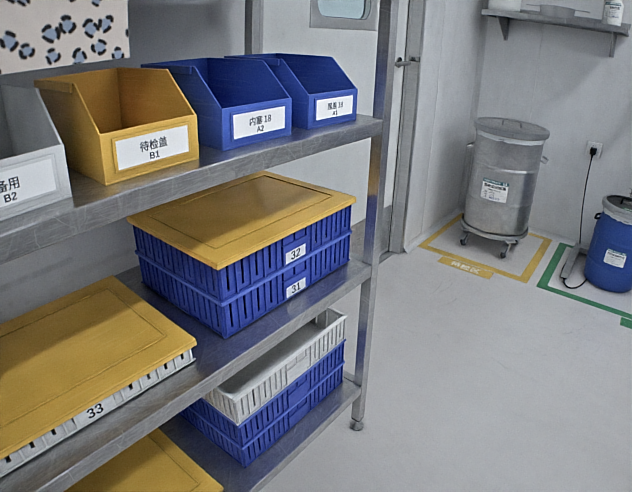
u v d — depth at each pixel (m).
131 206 0.510
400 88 2.079
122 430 0.586
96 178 0.526
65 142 0.563
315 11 1.447
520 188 2.292
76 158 0.551
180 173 0.562
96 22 0.385
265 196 1.002
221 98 0.850
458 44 2.336
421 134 2.258
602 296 2.113
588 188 2.505
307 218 0.902
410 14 1.933
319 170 1.747
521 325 1.884
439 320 1.905
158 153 0.560
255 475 0.960
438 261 2.387
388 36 0.864
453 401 1.473
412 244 2.535
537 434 1.329
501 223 2.379
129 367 0.640
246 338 0.812
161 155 0.565
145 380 0.662
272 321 0.864
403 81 2.076
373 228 1.049
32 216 0.422
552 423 1.370
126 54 0.427
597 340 1.784
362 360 1.221
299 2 1.376
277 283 0.884
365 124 0.887
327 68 0.917
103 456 0.556
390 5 0.837
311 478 1.173
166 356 0.675
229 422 0.932
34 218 0.418
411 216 2.440
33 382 0.579
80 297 0.795
